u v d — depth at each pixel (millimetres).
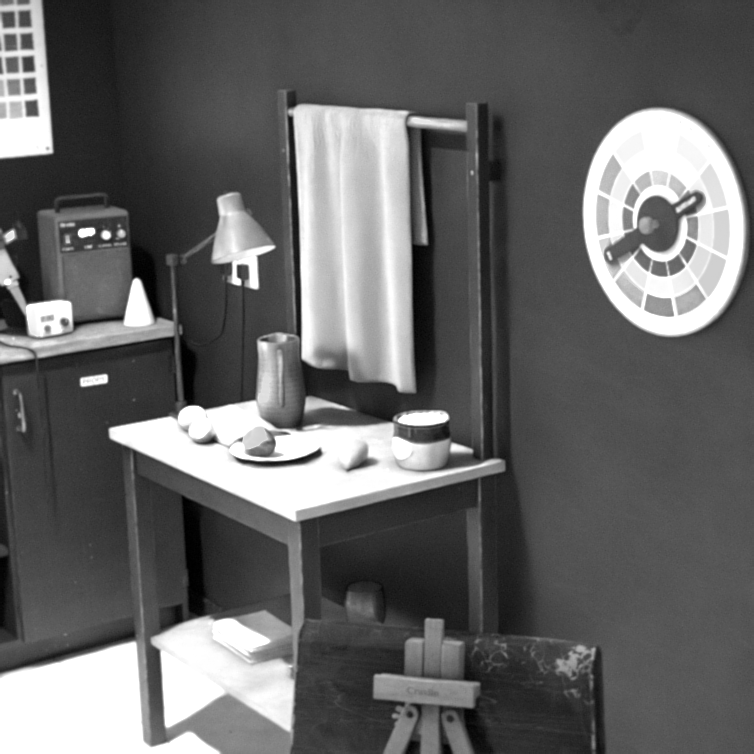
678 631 3185
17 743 4052
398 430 3446
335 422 3851
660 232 3026
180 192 4538
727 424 2994
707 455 3047
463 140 3489
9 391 4280
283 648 3806
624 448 3229
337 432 3766
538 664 2056
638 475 3208
